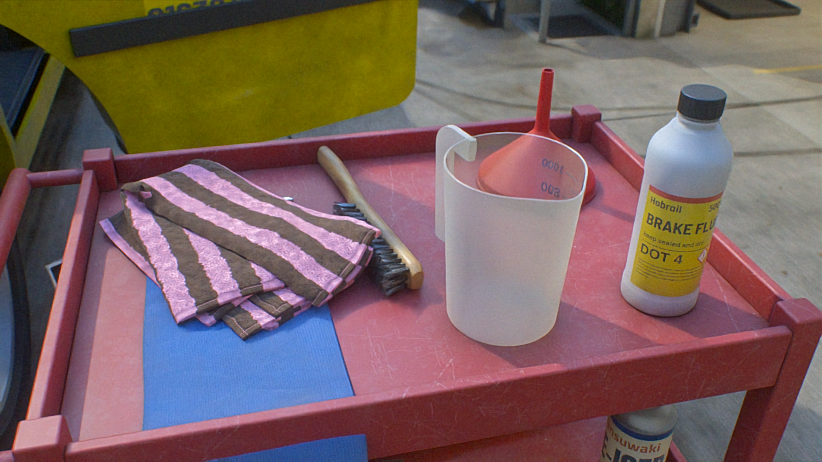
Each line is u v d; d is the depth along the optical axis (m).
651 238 0.660
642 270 0.679
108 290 0.715
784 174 2.591
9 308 1.607
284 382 0.613
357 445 0.568
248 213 0.765
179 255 0.719
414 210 0.844
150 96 1.615
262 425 0.543
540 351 0.652
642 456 0.762
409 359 0.641
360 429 0.568
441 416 0.582
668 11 3.716
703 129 0.613
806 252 2.195
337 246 0.723
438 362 0.638
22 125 1.902
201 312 0.669
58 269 1.528
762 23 3.989
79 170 0.863
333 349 0.648
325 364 0.632
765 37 3.798
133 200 0.785
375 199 0.863
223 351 0.643
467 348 0.654
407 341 0.660
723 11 4.052
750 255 2.178
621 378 0.609
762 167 2.632
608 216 0.838
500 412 0.595
